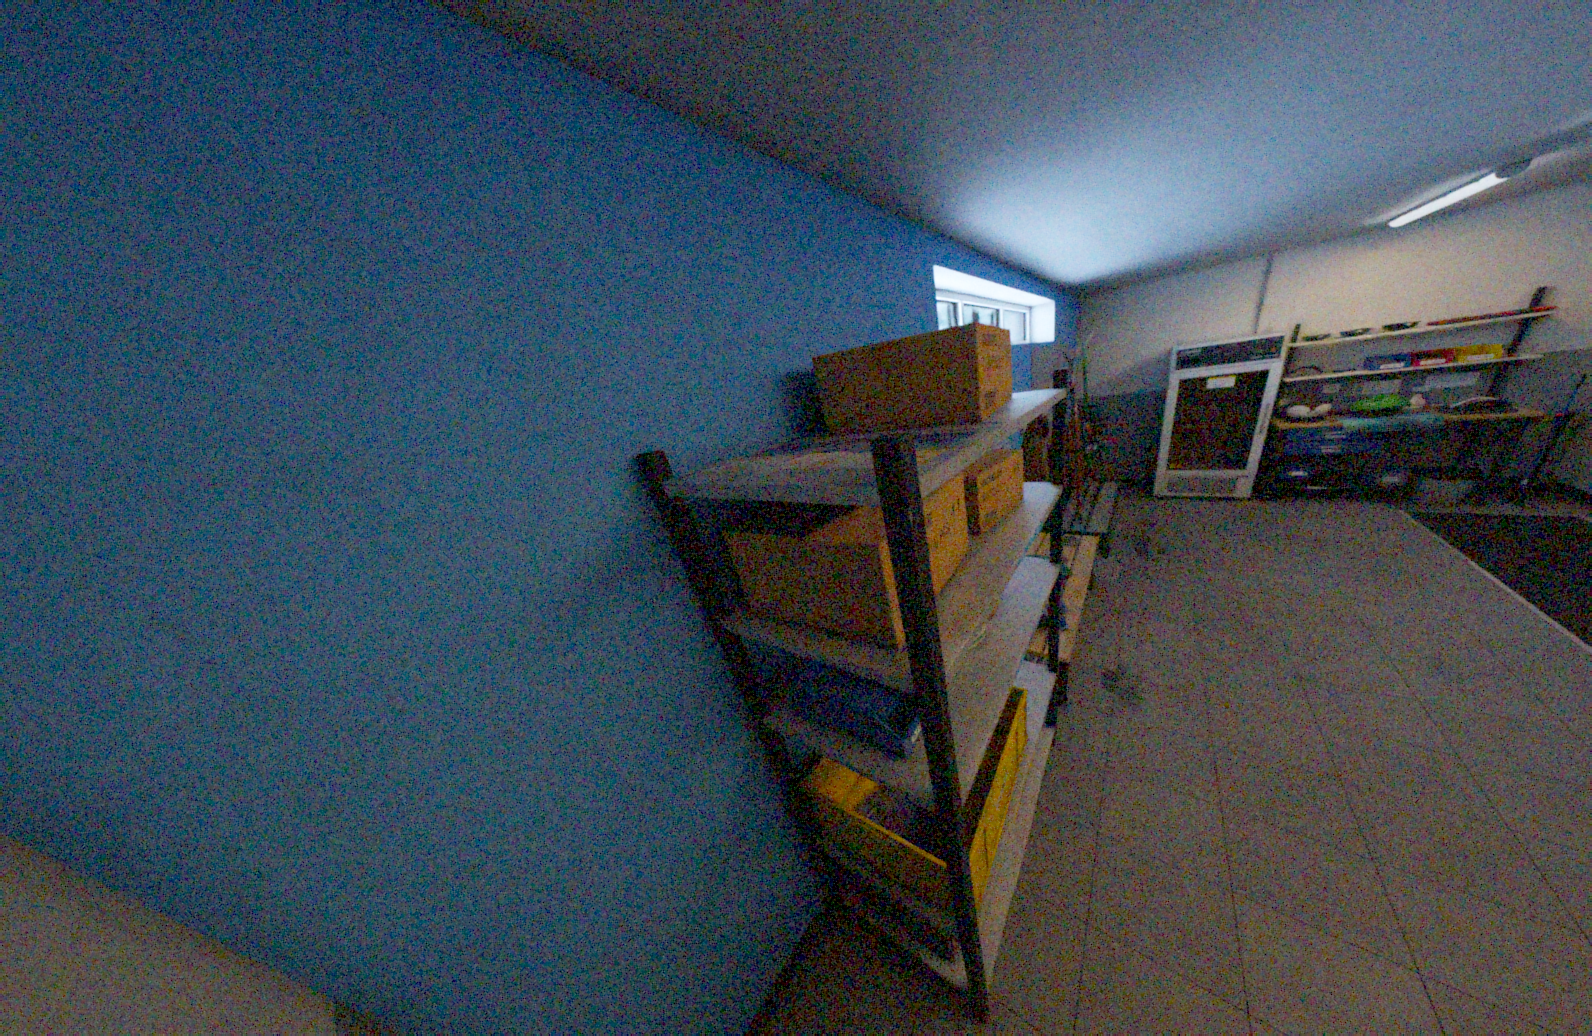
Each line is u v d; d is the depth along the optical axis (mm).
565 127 528
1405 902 1083
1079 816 1404
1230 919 1104
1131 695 1843
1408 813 1266
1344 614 2111
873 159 870
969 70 653
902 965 1120
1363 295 3020
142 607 332
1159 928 1109
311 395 388
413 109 422
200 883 365
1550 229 2523
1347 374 3068
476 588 501
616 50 514
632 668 672
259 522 372
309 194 377
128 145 310
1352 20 685
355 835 439
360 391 412
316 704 409
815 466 550
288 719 396
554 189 525
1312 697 1692
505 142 483
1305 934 1056
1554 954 962
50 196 290
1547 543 2390
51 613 304
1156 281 3587
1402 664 1774
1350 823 1265
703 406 732
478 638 507
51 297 293
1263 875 1180
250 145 350
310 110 373
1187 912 1131
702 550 700
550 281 531
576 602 594
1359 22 692
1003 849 983
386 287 419
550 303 533
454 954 518
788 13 503
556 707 586
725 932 905
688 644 755
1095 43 639
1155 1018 965
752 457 733
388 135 411
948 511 716
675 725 749
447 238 451
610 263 587
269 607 381
